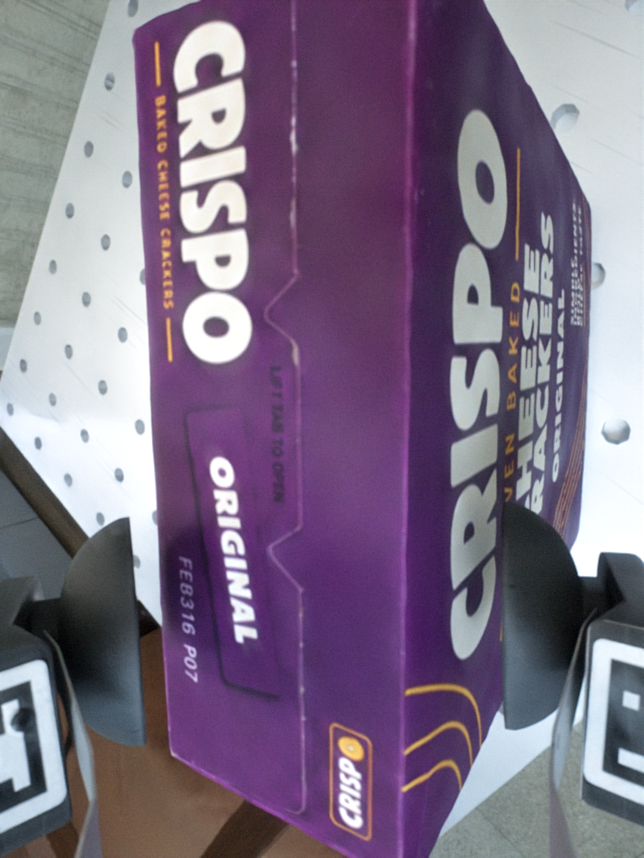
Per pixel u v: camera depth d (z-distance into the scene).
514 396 0.133
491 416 0.119
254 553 0.105
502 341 0.121
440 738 0.103
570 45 0.250
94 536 0.099
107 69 0.411
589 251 0.237
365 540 0.092
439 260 0.089
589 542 0.273
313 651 0.102
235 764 0.116
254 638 0.108
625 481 0.261
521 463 0.143
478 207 0.103
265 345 0.098
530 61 0.260
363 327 0.087
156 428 0.116
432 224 0.086
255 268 0.097
